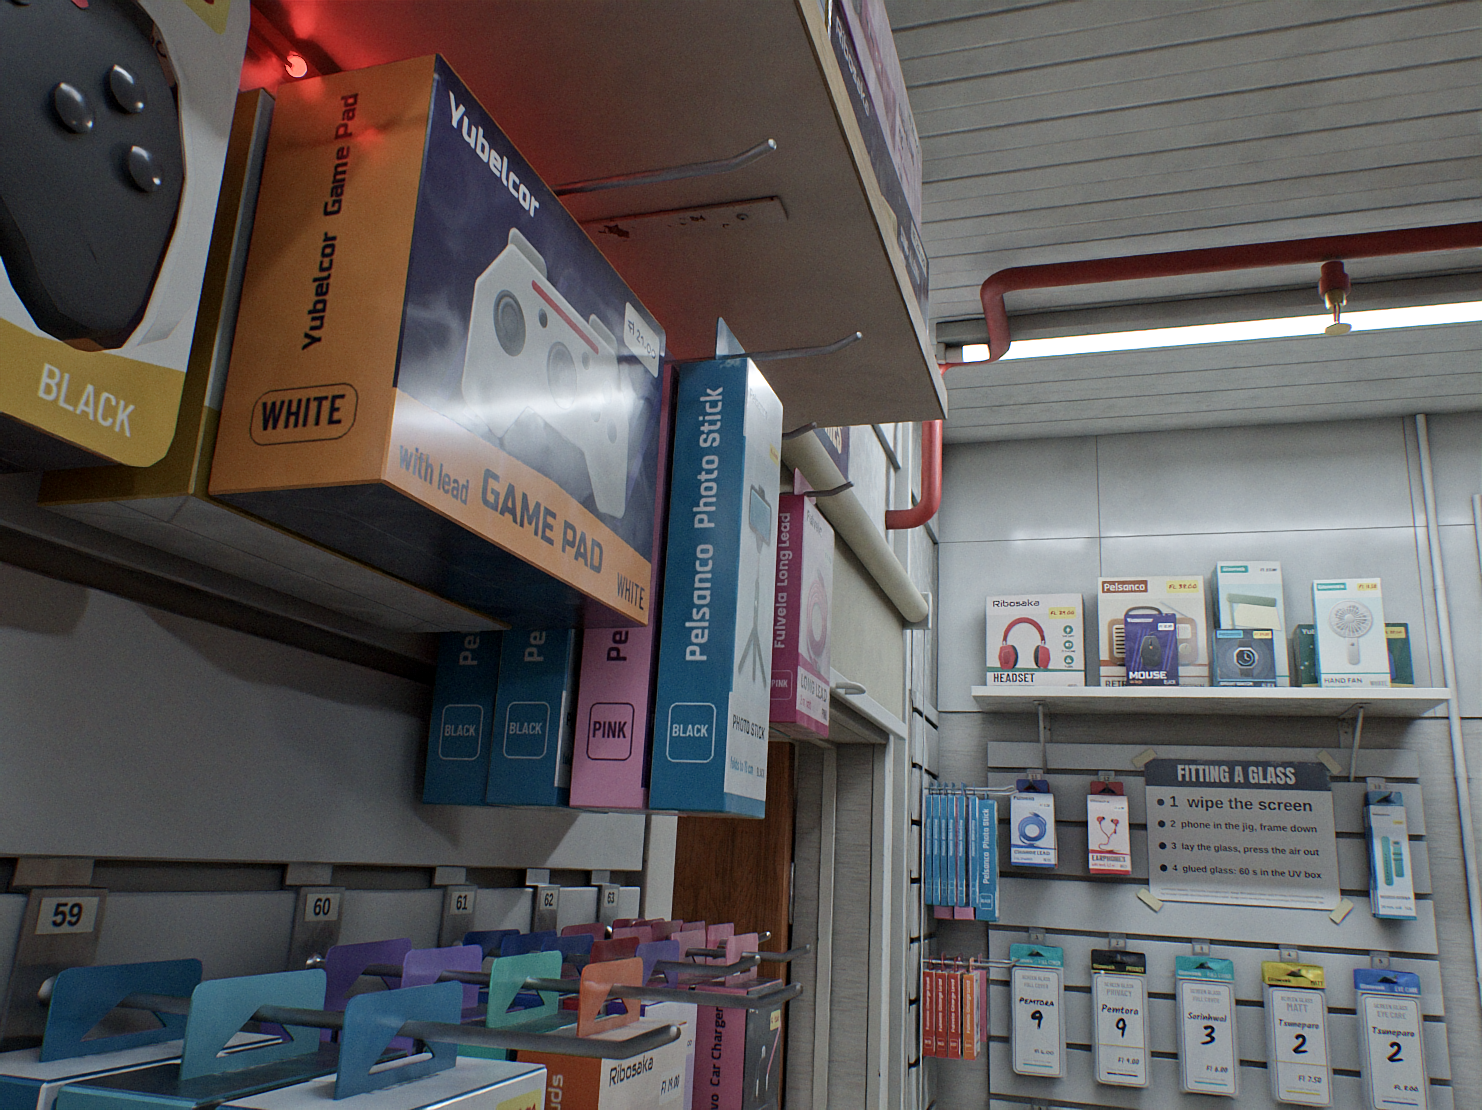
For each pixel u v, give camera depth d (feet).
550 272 1.357
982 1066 7.036
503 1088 1.078
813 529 2.497
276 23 1.548
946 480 8.094
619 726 1.690
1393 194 4.983
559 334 1.373
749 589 1.751
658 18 1.500
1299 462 7.393
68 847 1.221
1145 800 7.095
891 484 6.449
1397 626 6.704
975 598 7.805
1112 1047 6.619
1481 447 7.086
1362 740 6.875
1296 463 7.397
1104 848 6.796
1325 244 5.062
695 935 2.170
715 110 1.678
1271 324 5.835
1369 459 7.267
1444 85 4.299
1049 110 4.560
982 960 6.810
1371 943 6.528
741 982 2.070
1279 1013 6.410
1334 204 5.078
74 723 1.233
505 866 2.103
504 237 1.253
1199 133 4.650
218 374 1.126
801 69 1.582
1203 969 6.645
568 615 1.547
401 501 1.075
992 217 5.323
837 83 1.664
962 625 7.783
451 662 1.819
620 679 1.709
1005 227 5.399
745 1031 1.952
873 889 5.608
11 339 0.806
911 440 6.648
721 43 1.540
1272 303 5.820
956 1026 6.297
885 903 5.608
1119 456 7.762
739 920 5.615
